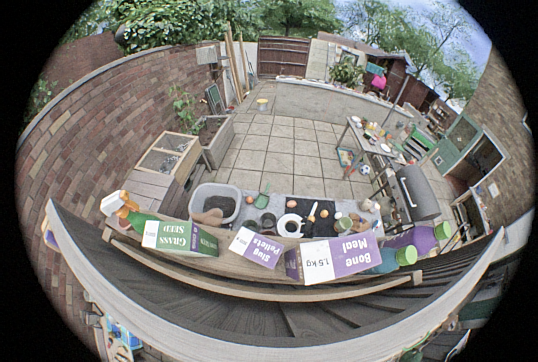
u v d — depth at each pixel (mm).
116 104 649
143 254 251
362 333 78
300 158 2336
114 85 539
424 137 2273
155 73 954
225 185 814
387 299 184
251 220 739
